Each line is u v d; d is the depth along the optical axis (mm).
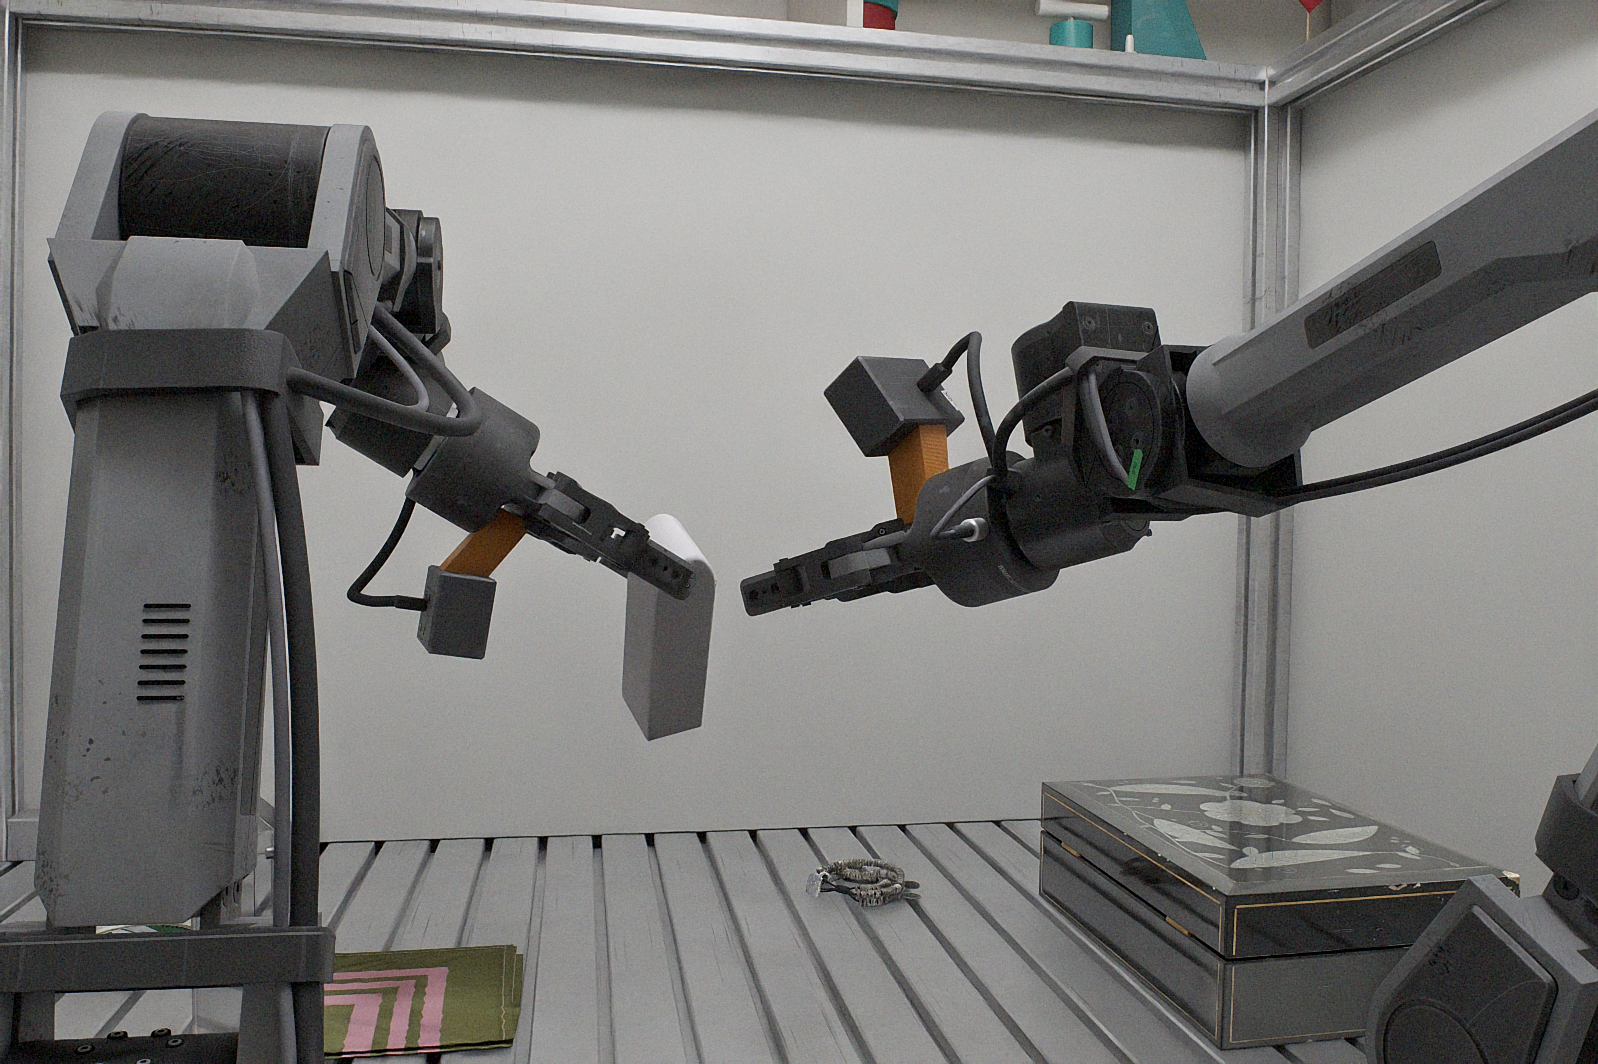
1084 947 885
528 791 1126
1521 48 915
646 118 1128
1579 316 861
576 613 1129
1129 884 826
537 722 1126
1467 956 353
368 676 1097
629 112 1125
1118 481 534
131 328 326
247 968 289
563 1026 727
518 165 1108
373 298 412
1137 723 1235
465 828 1116
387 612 1098
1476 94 964
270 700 1082
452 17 1064
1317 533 1177
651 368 1135
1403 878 733
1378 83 1087
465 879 1000
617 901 954
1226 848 790
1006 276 1196
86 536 313
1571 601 867
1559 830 345
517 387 1114
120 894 297
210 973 288
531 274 1113
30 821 1013
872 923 915
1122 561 1227
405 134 1089
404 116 1088
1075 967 833
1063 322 597
